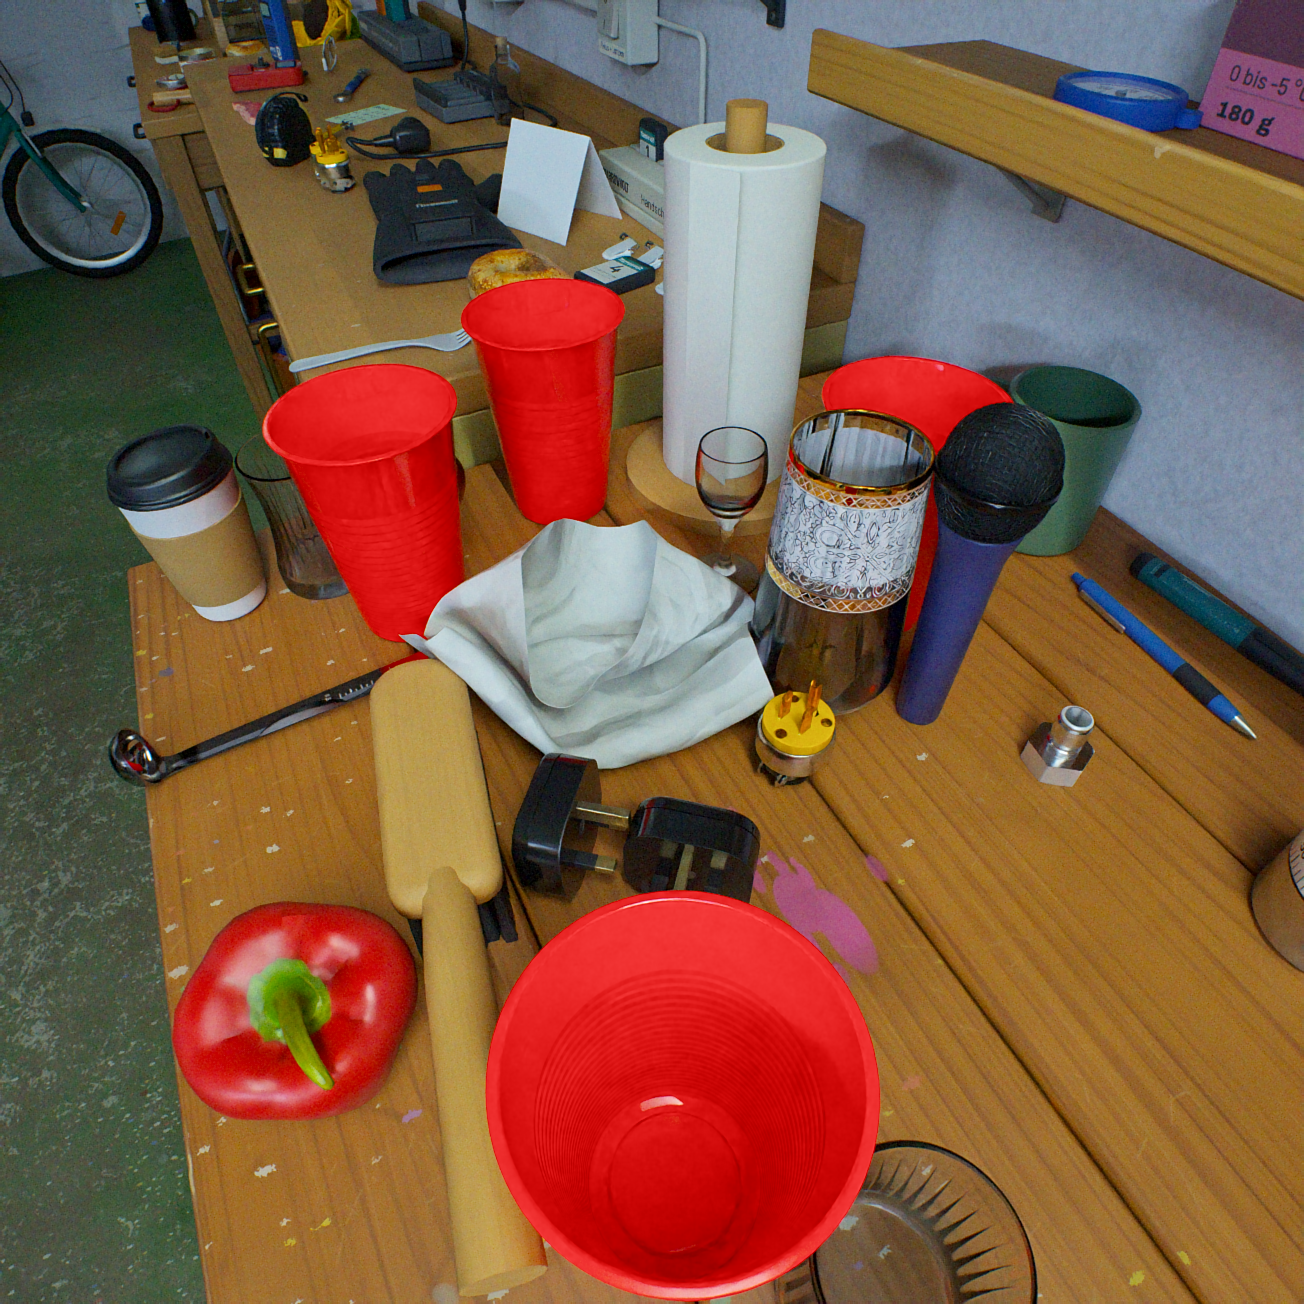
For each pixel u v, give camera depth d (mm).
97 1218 1002
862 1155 186
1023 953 356
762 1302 273
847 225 694
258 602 507
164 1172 1040
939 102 416
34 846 1373
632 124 962
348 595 518
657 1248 282
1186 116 373
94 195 3047
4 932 1266
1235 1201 288
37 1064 1130
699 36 799
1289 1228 281
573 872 364
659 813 344
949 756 429
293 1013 265
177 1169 1043
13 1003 1189
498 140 1045
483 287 667
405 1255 284
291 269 772
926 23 569
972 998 348
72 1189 1023
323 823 406
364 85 1279
